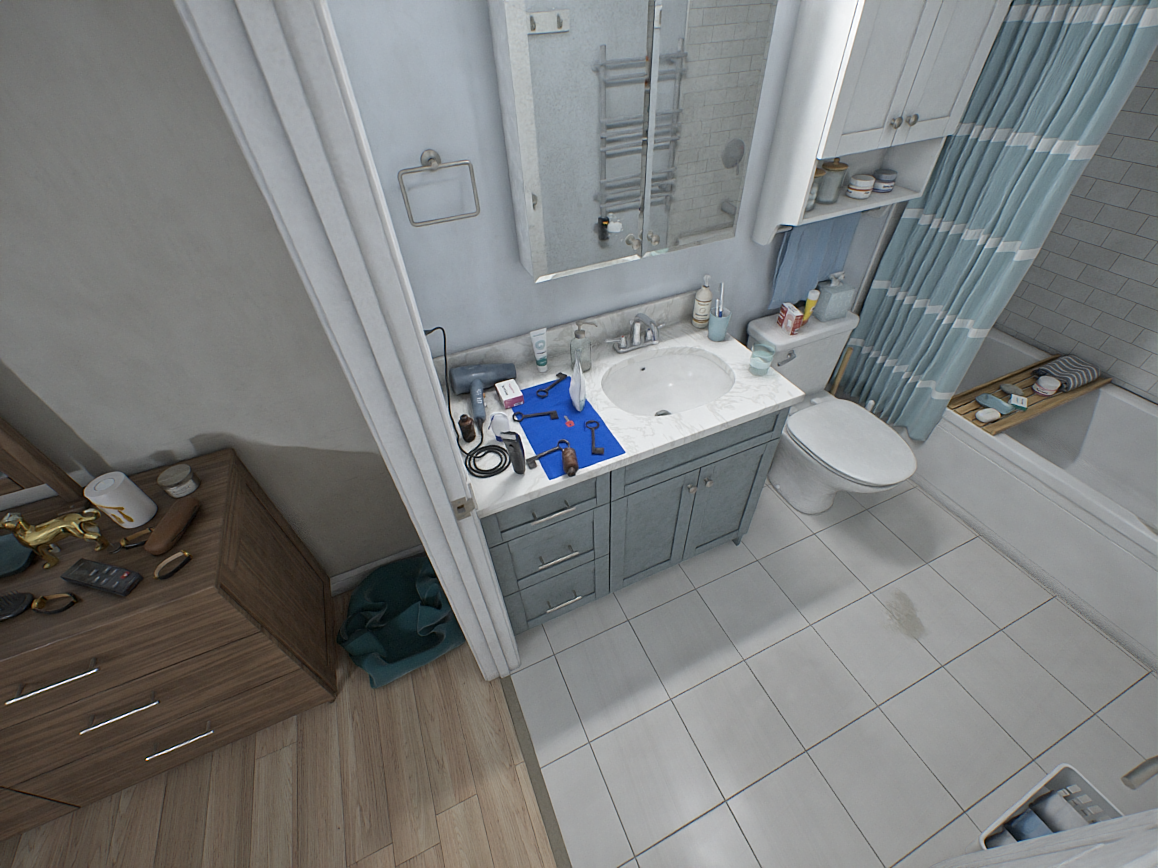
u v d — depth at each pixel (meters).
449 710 1.645
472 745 1.567
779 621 1.832
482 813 1.438
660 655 1.754
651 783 1.477
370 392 0.819
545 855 1.364
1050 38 1.386
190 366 1.229
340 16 0.949
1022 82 1.484
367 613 1.794
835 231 1.777
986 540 2.056
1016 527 1.927
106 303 1.078
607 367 1.597
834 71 1.262
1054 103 1.406
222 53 0.505
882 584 1.926
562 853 1.363
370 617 1.787
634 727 1.589
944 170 1.726
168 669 1.173
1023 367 2.332
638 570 1.808
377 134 1.090
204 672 1.232
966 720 1.571
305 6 0.509
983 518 2.038
